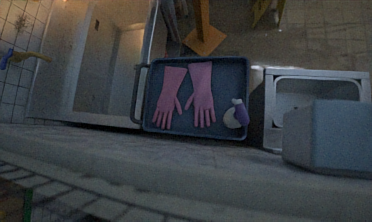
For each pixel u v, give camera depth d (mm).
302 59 1289
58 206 827
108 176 199
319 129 198
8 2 527
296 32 1327
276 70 559
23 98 627
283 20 1370
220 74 616
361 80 477
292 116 268
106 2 888
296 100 654
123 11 960
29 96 644
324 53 1243
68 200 213
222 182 162
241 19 1481
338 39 1223
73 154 220
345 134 188
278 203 145
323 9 1282
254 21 1380
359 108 187
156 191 180
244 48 1440
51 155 233
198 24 1298
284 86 615
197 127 615
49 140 258
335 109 195
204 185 166
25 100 636
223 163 238
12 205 450
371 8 1170
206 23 1284
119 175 195
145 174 186
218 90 610
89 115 778
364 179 181
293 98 658
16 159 226
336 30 1234
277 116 668
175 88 638
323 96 622
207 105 590
